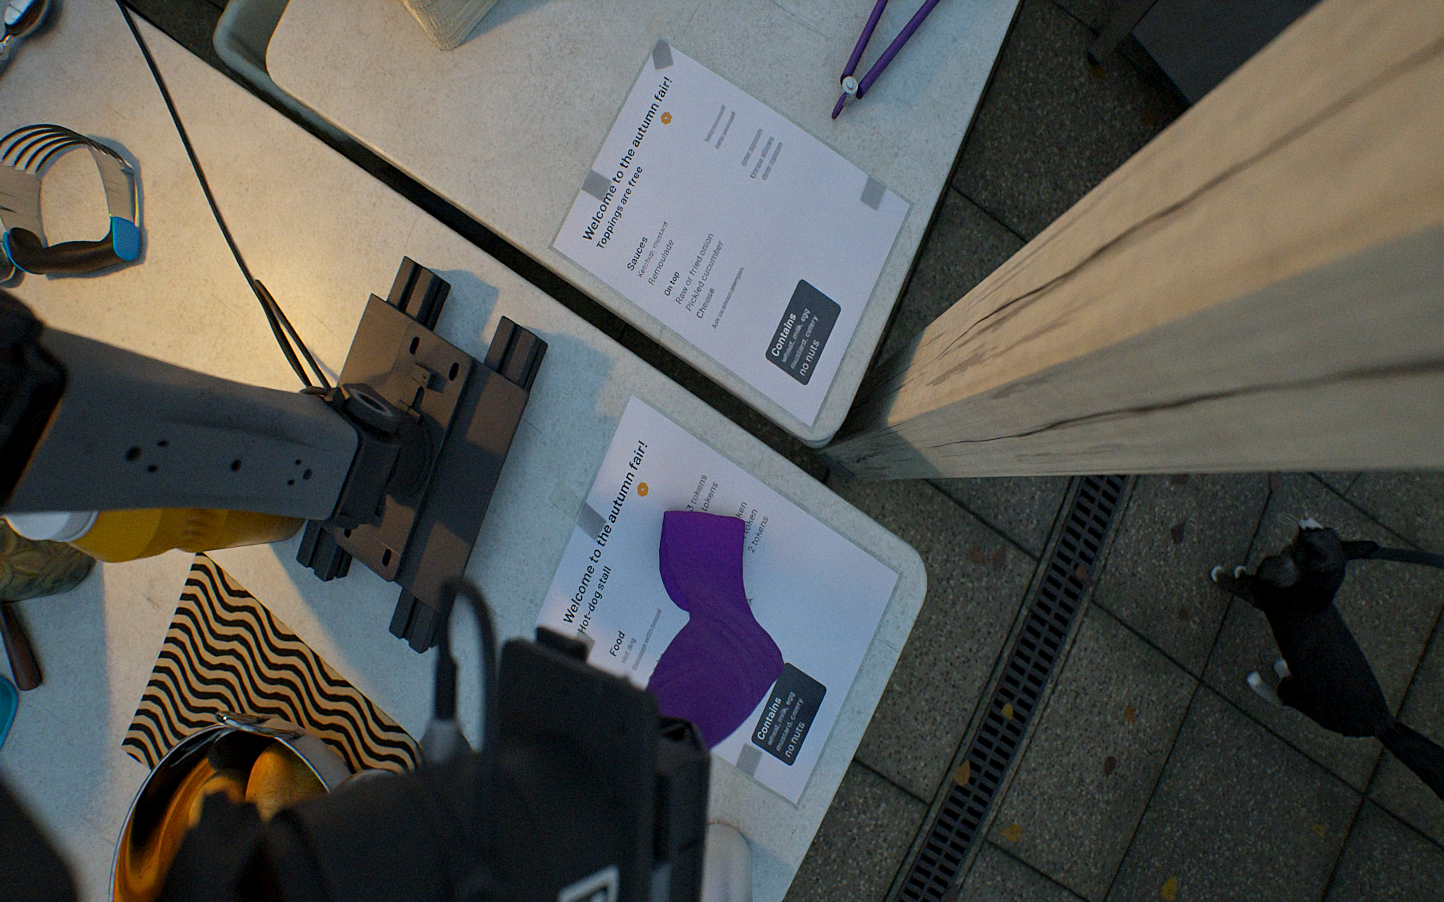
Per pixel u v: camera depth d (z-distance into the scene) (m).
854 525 0.624
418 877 0.140
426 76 0.638
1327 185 0.147
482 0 0.618
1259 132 0.185
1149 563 1.358
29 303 0.632
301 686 0.619
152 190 0.636
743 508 0.623
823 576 0.622
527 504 0.625
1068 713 1.349
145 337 0.631
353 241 0.633
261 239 0.634
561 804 0.183
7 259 0.632
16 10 0.637
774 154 0.633
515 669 0.226
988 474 0.565
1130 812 1.341
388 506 0.569
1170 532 1.360
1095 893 1.336
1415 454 0.179
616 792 0.196
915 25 0.615
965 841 1.343
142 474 0.279
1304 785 1.342
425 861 0.144
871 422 0.739
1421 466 0.182
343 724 0.618
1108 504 1.363
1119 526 1.365
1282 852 1.337
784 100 0.636
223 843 0.132
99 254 0.606
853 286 0.630
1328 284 0.147
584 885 0.178
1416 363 0.151
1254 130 0.188
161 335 0.631
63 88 0.639
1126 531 1.361
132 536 0.424
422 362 0.572
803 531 0.623
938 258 1.378
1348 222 0.136
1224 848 1.338
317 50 0.640
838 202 0.632
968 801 1.345
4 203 0.607
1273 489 1.361
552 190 0.634
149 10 1.401
